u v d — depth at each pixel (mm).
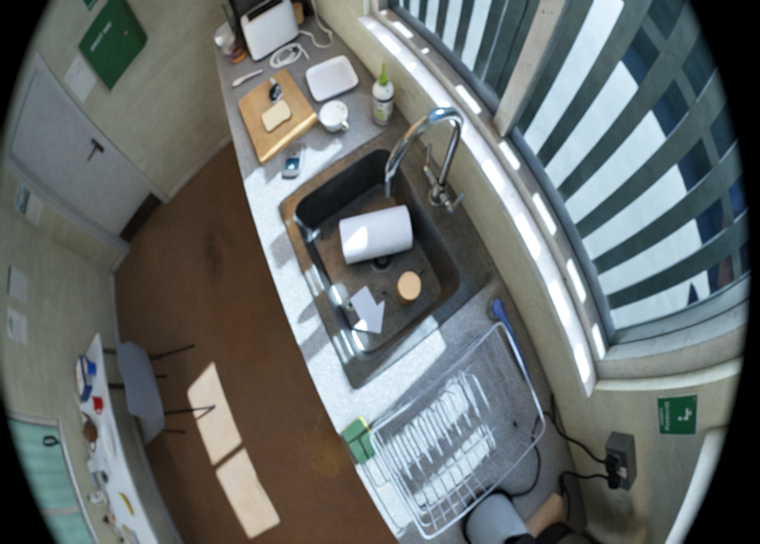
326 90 868
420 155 785
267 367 1530
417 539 521
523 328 647
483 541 398
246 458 1382
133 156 1287
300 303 696
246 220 1780
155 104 1187
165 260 1752
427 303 849
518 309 660
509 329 615
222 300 1646
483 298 675
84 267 1259
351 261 823
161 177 1660
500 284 681
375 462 589
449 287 771
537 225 497
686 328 135
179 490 1278
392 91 711
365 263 891
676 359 146
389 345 692
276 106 831
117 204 1434
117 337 1559
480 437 586
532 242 487
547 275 468
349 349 661
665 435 138
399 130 812
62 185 734
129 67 815
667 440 128
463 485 555
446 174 619
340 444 1404
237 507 1282
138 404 797
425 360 646
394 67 722
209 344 1574
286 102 832
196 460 1361
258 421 1447
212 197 1855
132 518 583
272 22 839
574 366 430
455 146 522
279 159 812
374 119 825
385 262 886
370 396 632
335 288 875
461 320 665
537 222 493
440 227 726
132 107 1030
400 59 627
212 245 1751
